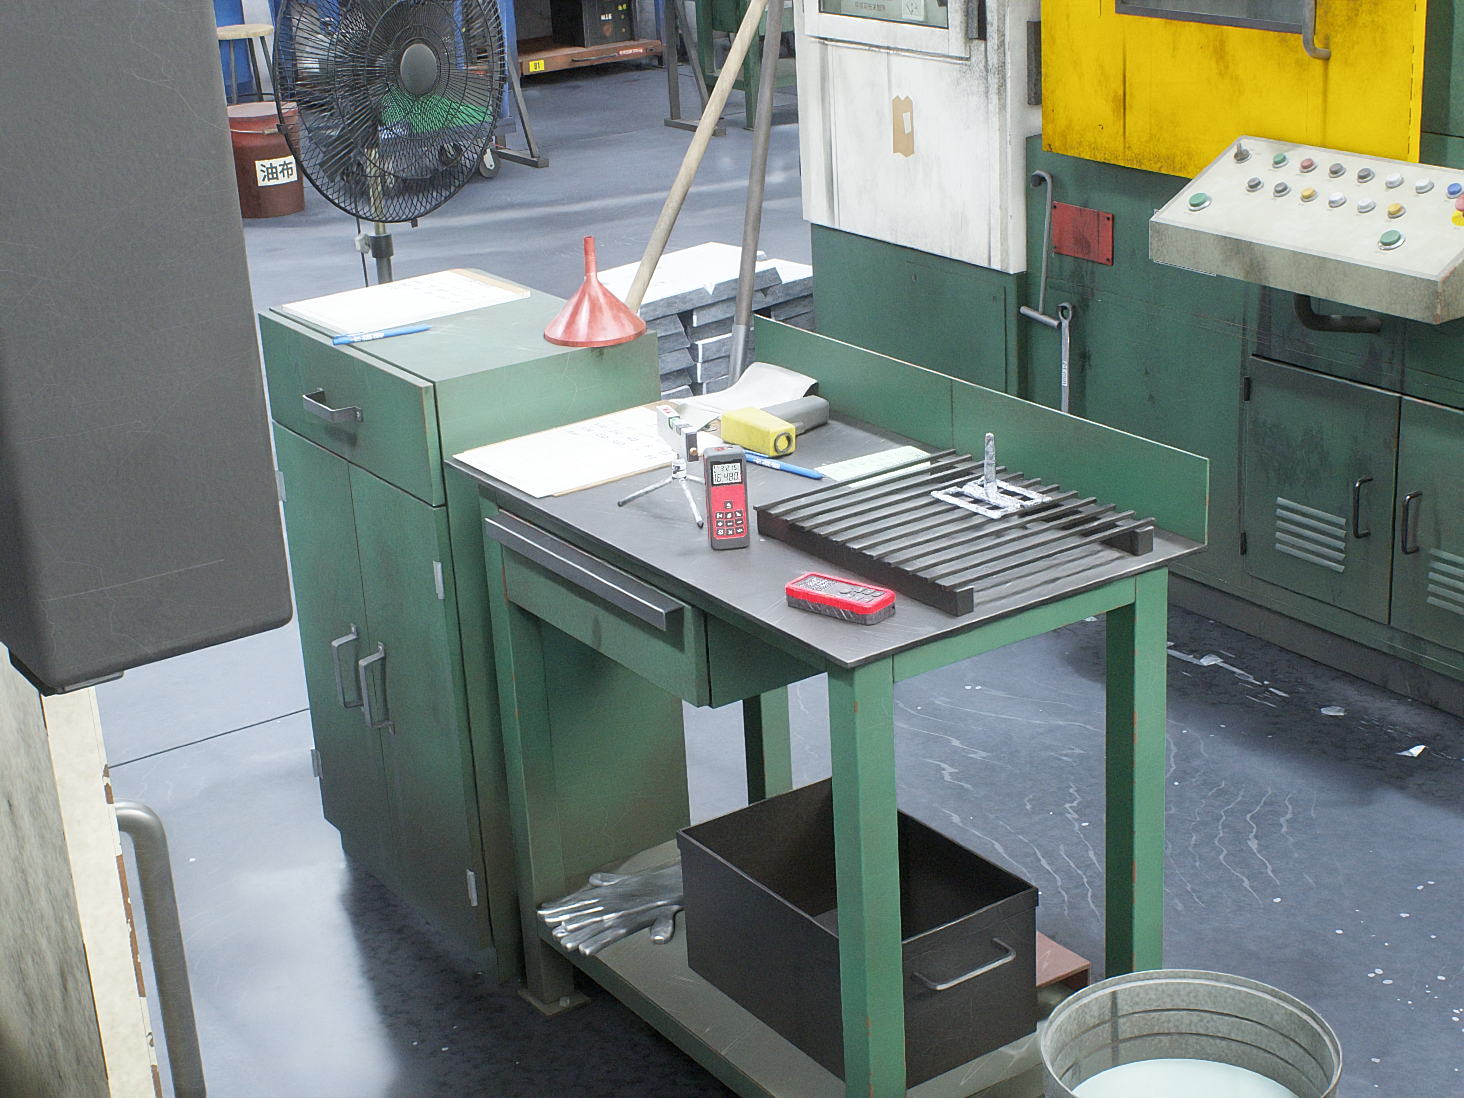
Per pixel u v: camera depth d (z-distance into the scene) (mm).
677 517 2746
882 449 2946
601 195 8500
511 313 3303
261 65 10786
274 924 3508
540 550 2836
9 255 715
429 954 3398
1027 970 2787
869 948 2479
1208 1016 2567
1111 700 2647
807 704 4157
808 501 2665
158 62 725
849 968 2513
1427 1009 3115
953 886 2898
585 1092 3040
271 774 4006
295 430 3391
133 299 741
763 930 2821
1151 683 2620
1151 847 2695
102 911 1098
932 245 4745
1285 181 3693
